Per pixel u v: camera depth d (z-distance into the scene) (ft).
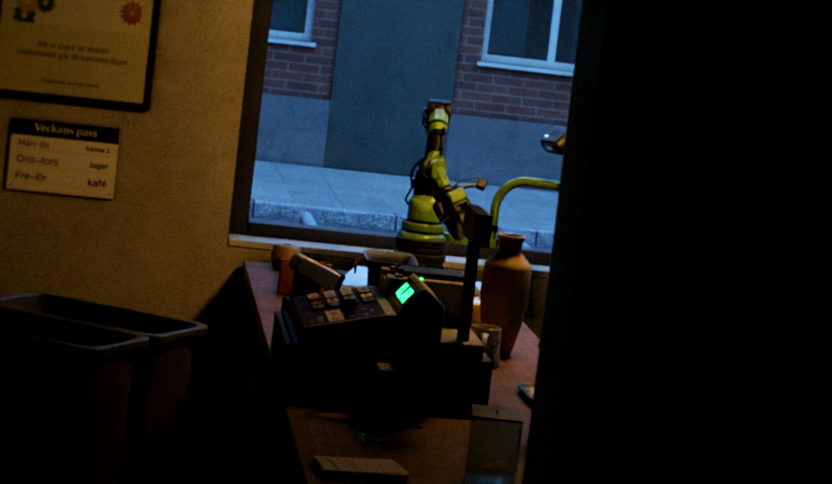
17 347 17.194
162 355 17.988
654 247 6.037
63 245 21.259
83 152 21.140
